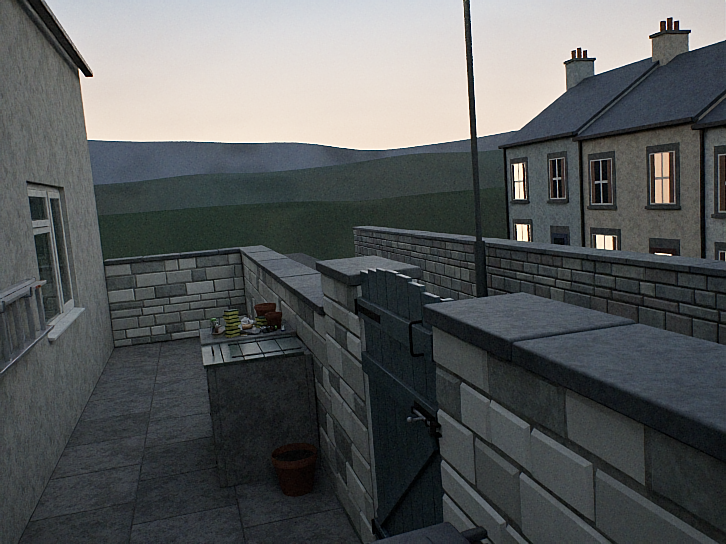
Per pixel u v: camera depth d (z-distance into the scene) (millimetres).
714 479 914
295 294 4346
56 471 4427
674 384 1060
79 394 5670
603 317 1577
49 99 5784
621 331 1443
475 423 1707
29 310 3793
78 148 7169
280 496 3798
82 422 5433
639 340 1354
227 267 8619
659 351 1260
